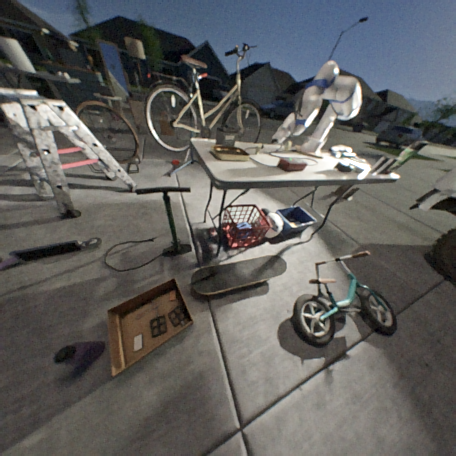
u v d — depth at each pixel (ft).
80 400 1.752
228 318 2.649
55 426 1.602
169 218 2.462
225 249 3.821
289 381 2.165
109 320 2.017
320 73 2.018
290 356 2.386
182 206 4.896
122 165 6.358
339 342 2.650
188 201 5.155
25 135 3.129
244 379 2.105
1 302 2.305
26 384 1.774
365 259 4.402
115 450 1.556
